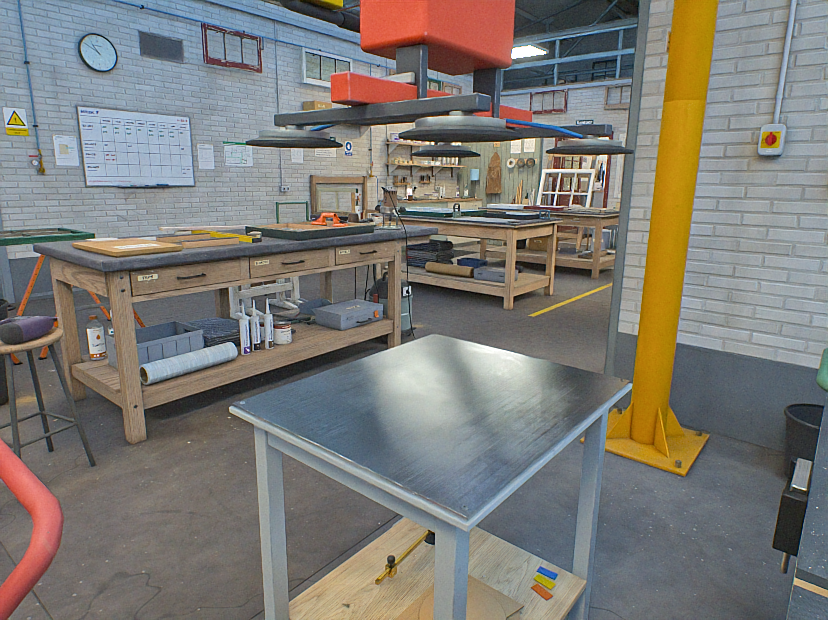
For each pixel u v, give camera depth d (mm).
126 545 1857
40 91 5240
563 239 11535
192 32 6289
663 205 2356
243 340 3104
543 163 11068
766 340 2536
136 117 5941
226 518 2011
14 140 5138
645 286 2486
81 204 5660
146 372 2617
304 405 1104
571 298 5852
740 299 2578
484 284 5510
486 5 1011
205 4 6358
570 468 2392
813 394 2452
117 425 2747
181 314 4962
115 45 5685
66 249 2631
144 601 1614
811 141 2312
